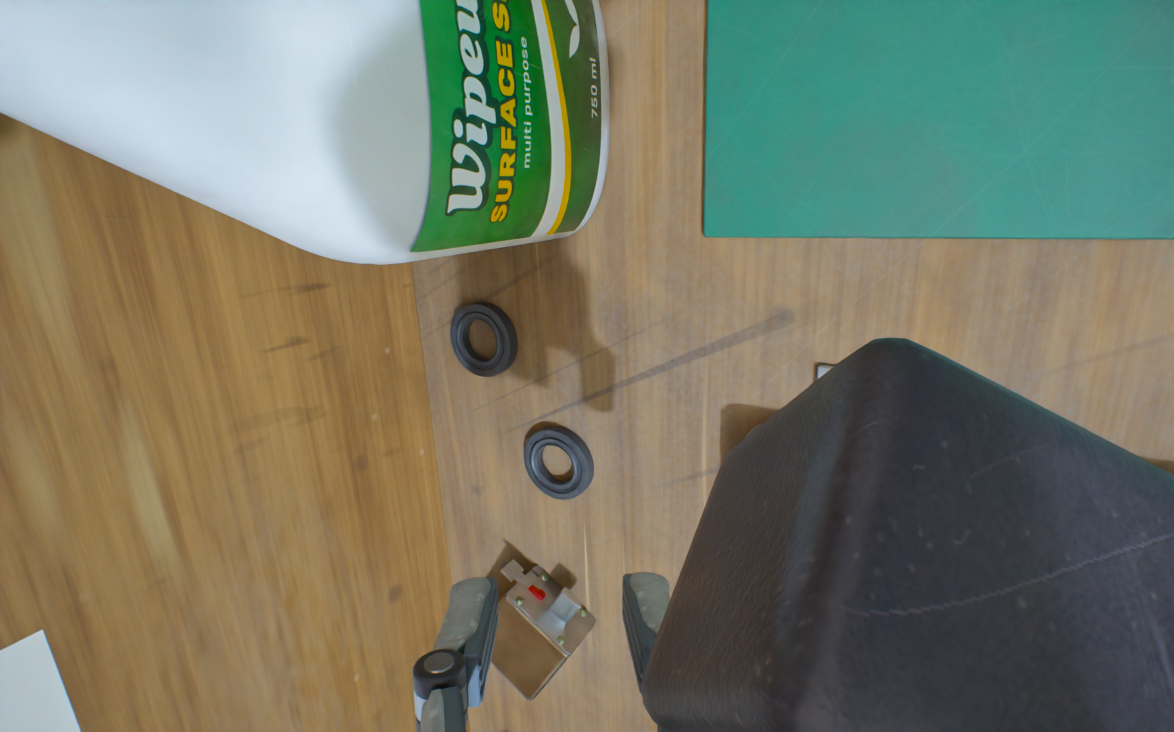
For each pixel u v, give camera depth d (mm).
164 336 217
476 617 159
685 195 237
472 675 146
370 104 143
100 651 210
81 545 202
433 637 364
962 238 195
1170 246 174
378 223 158
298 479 271
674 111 230
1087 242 183
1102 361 189
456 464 342
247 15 122
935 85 186
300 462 271
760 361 241
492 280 293
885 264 210
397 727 345
